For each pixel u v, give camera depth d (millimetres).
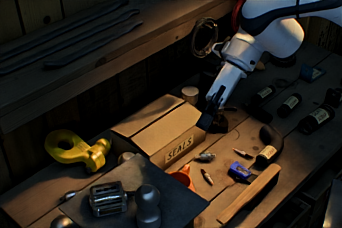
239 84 1917
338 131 1731
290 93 1886
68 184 1496
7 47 1235
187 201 1240
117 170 1310
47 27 1315
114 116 1729
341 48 3170
